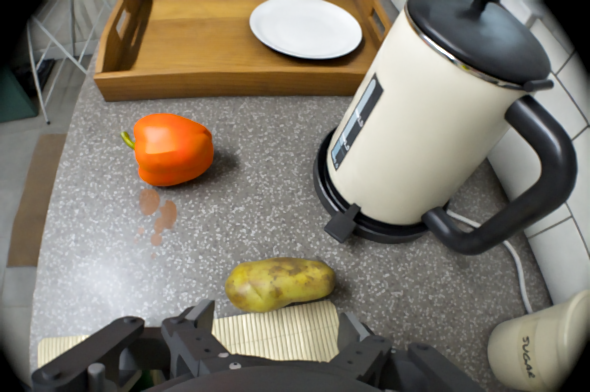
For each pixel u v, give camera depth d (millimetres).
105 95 375
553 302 317
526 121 167
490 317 306
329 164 328
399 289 311
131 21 450
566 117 282
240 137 381
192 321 126
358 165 274
